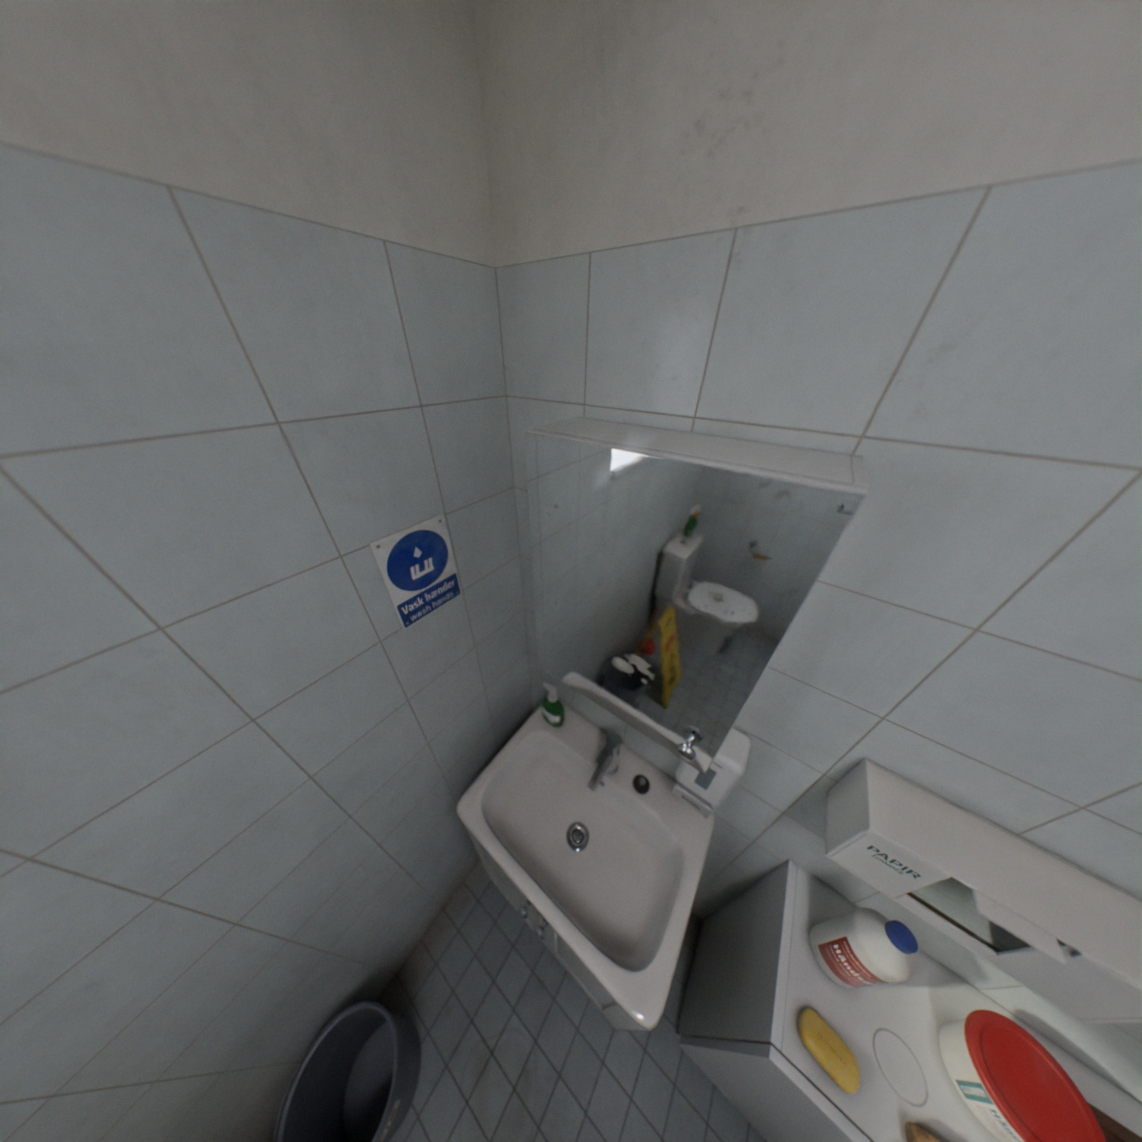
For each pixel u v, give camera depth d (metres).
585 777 1.001
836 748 0.574
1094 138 0.232
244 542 0.408
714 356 0.423
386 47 0.362
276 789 0.553
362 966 0.952
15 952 0.368
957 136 0.261
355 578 0.539
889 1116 0.518
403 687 0.708
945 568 0.382
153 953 0.484
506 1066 0.995
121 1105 0.523
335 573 0.510
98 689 0.351
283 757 0.543
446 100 0.421
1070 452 0.296
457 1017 1.067
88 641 0.334
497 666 0.991
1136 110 0.220
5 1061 0.392
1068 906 0.397
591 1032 1.046
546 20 0.375
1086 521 0.307
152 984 0.498
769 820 0.765
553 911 0.703
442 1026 1.052
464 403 0.592
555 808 0.976
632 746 0.987
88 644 0.335
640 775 0.926
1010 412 0.305
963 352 0.306
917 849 0.441
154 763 0.410
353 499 0.494
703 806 0.730
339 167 0.364
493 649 0.942
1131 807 0.378
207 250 0.312
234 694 0.455
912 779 0.518
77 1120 0.478
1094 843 0.414
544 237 0.483
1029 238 0.262
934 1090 0.537
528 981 1.129
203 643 0.409
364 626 0.582
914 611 0.418
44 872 0.365
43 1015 0.406
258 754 0.509
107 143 0.257
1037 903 0.399
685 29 0.318
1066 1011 0.414
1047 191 0.250
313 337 0.395
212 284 0.321
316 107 0.336
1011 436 0.311
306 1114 0.815
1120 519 0.296
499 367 0.627
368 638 0.597
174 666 0.394
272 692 0.495
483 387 0.613
